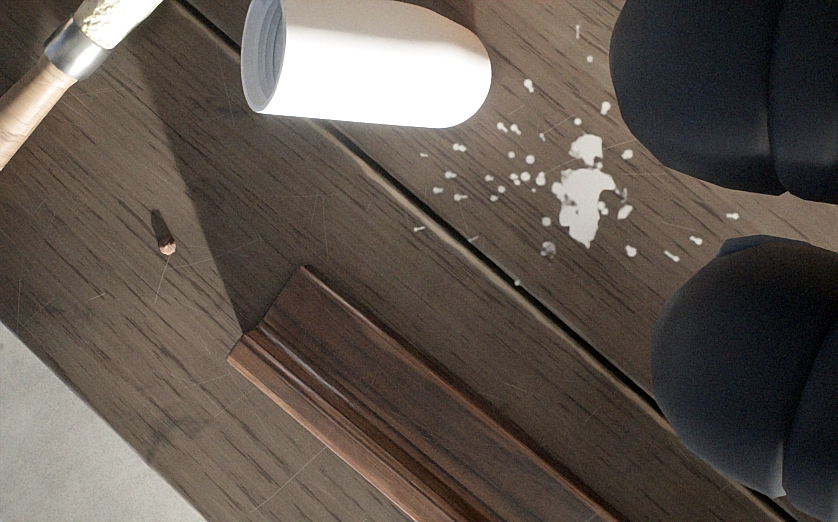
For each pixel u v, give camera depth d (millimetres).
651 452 340
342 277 368
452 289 356
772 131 65
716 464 77
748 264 78
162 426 395
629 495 343
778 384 71
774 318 72
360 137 363
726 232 328
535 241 347
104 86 391
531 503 344
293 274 365
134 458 1425
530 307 350
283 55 268
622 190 337
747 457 74
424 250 358
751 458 73
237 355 358
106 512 1445
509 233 349
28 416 1473
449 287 356
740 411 73
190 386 390
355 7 282
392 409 356
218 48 376
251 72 299
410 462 350
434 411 352
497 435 346
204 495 392
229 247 381
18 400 1476
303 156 369
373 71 281
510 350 351
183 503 1407
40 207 404
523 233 348
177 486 395
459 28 319
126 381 398
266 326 368
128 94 389
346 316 359
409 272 360
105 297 398
